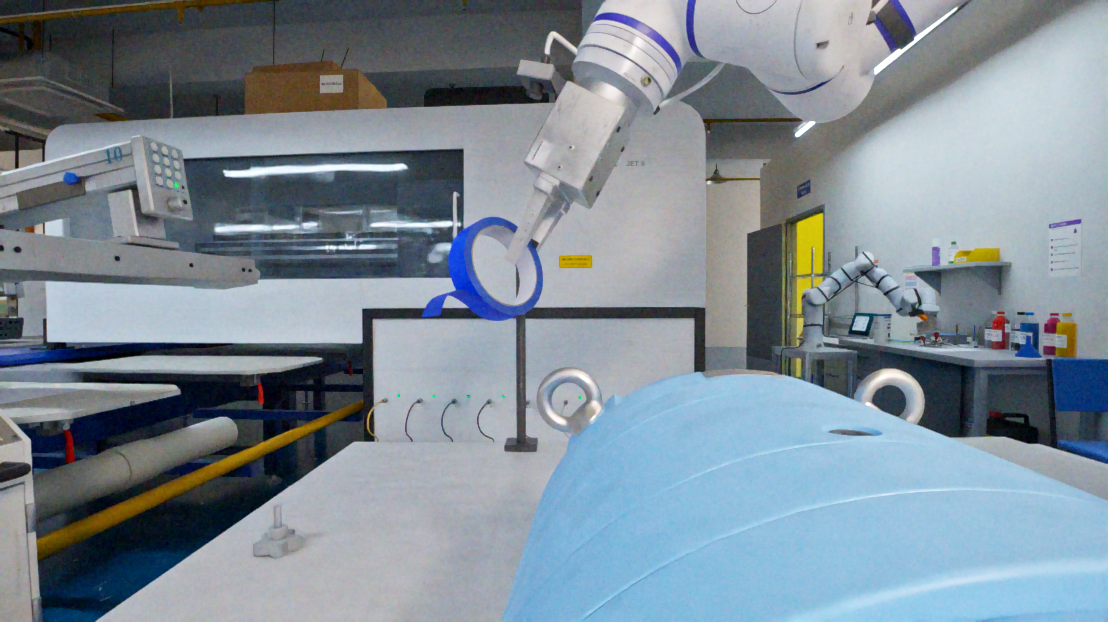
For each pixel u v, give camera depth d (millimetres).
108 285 2258
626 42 491
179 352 2751
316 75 2270
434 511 710
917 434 126
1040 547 64
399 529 653
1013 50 3134
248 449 1629
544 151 511
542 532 167
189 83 5873
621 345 2132
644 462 146
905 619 62
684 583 81
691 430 154
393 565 562
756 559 78
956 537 69
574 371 260
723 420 153
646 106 535
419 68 5666
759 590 71
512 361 2162
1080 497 86
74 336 2275
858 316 4955
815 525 82
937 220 3911
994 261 3274
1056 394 2334
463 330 2172
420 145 2154
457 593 507
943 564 64
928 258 4025
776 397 171
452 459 948
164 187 1206
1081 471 835
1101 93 2563
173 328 2243
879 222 4732
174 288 2238
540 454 979
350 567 556
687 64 5545
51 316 2280
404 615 470
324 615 468
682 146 2086
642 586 88
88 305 2267
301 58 5748
